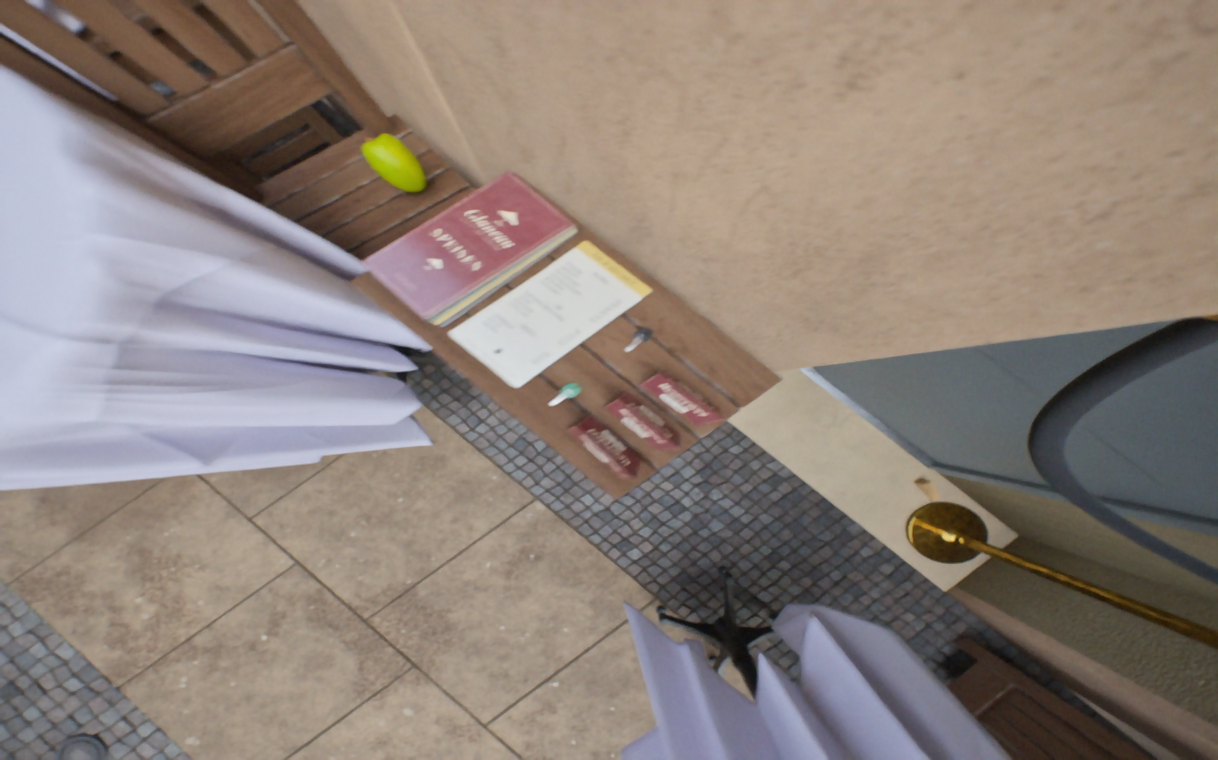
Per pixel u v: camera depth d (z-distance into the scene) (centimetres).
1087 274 14.4
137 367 25.0
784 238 24.1
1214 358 34.9
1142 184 11.4
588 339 35.0
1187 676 57.5
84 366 22.3
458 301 33.5
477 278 33.0
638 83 21.5
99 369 23.0
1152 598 67.4
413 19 32.6
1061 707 69.6
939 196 15.6
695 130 21.6
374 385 47.6
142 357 25.2
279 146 83.9
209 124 43.0
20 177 21.7
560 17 21.3
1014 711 73.6
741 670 71.1
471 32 28.4
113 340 22.9
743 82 17.2
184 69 38.2
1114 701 68.6
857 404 93.6
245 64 40.2
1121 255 13.2
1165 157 10.6
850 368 81.5
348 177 53.1
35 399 21.3
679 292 44.2
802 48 14.5
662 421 33.8
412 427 72.0
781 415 94.0
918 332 23.1
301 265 34.1
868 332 26.4
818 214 20.7
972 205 15.1
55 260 21.1
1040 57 10.6
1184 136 10.1
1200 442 42.6
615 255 35.6
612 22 19.2
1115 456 52.7
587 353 34.9
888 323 24.3
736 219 25.8
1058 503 69.1
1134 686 59.9
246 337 30.3
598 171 33.1
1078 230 13.4
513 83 30.4
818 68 14.7
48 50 32.9
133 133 39.8
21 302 21.0
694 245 32.6
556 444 34.2
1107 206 12.3
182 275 25.2
